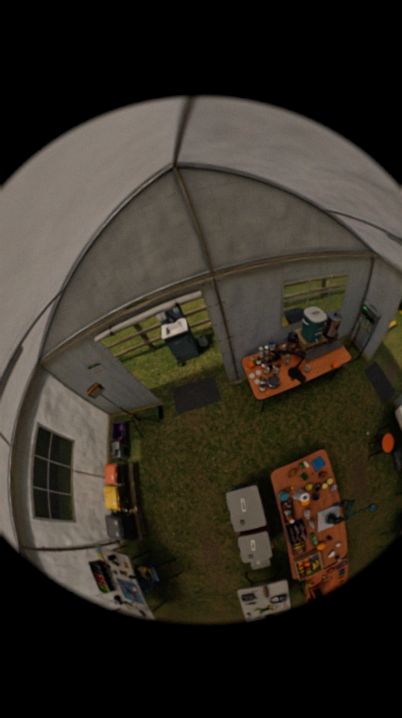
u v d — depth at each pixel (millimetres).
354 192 288
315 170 317
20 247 227
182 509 1967
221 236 1309
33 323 841
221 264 1547
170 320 3183
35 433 1410
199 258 1464
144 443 2894
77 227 595
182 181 810
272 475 1468
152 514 1963
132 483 2285
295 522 971
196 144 365
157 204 972
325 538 665
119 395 2911
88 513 1497
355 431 1820
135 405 3276
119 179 455
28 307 659
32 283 529
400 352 2019
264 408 2705
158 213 1043
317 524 858
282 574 675
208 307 1891
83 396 2759
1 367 520
